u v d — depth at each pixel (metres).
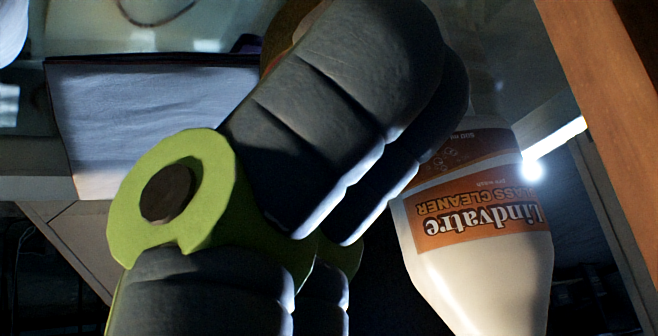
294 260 0.055
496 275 0.297
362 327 2.074
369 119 0.052
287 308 0.051
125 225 0.052
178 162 0.053
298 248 0.056
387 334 2.028
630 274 2.773
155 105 0.248
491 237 0.302
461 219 0.304
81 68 0.216
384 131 0.054
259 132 0.051
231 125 0.053
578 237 5.751
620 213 2.836
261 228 0.051
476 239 0.301
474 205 0.308
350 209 0.067
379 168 0.066
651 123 0.109
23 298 3.774
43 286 3.629
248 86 0.248
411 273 0.317
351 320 2.099
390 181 0.067
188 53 0.227
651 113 0.109
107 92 0.232
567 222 5.039
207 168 0.050
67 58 0.215
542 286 0.304
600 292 7.317
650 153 0.110
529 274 0.302
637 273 2.756
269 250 0.052
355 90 0.051
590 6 0.121
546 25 0.135
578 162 3.028
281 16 0.198
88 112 0.243
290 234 0.053
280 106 0.051
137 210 0.052
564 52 0.130
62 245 0.968
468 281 0.296
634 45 0.112
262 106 0.052
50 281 3.566
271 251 0.052
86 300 4.129
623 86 0.115
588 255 6.878
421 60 0.052
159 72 0.227
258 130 0.051
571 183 3.965
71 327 4.341
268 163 0.050
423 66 0.053
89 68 0.217
